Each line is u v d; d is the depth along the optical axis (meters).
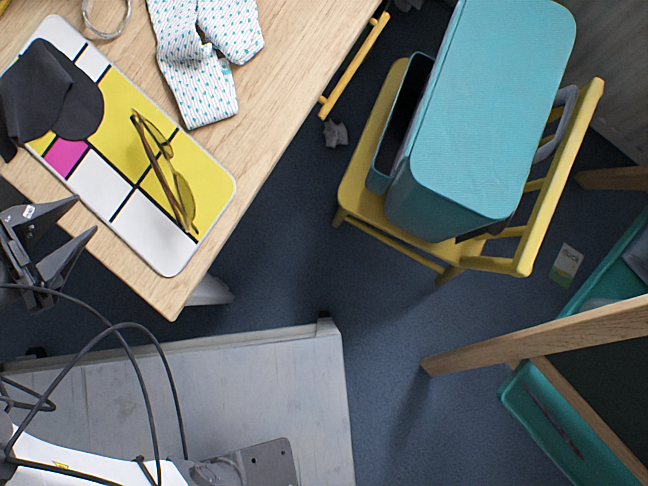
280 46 0.753
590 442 0.961
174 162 0.740
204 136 0.745
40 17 0.758
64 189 0.742
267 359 0.725
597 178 1.227
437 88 0.709
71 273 1.396
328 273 1.392
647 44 0.975
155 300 0.731
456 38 0.713
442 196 0.701
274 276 1.392
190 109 0.735
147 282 0.732
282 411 0.720
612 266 0.982
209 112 0.734
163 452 0.717
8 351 1.383
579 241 1.394
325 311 1.338
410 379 1.373
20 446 0.432
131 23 0.757
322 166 1.411
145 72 0.752
